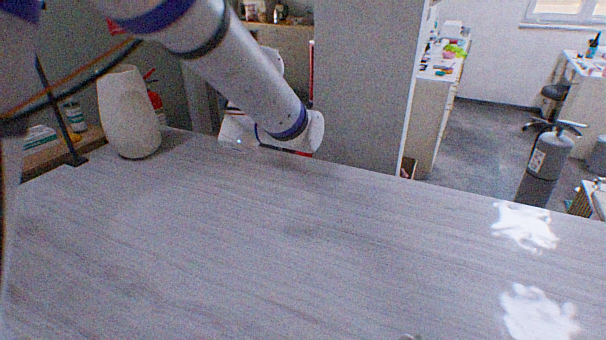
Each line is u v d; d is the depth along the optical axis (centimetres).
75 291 83.1
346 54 141.0
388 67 136.0
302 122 70.9
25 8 33.9
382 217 107.5
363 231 101.9
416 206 112.4
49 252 94.3
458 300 81.0
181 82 240.4
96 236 99.8
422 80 253.1
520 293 82.7
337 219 106.6
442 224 104.7
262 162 137.2
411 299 81.2
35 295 82.0
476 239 99.0
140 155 137.8
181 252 94.3
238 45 45.2
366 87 144.0
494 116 417.5
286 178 127.0
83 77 178.2
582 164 309.6
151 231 101.7
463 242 97.9
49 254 93.6
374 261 91.6
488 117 414.8
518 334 73.6
